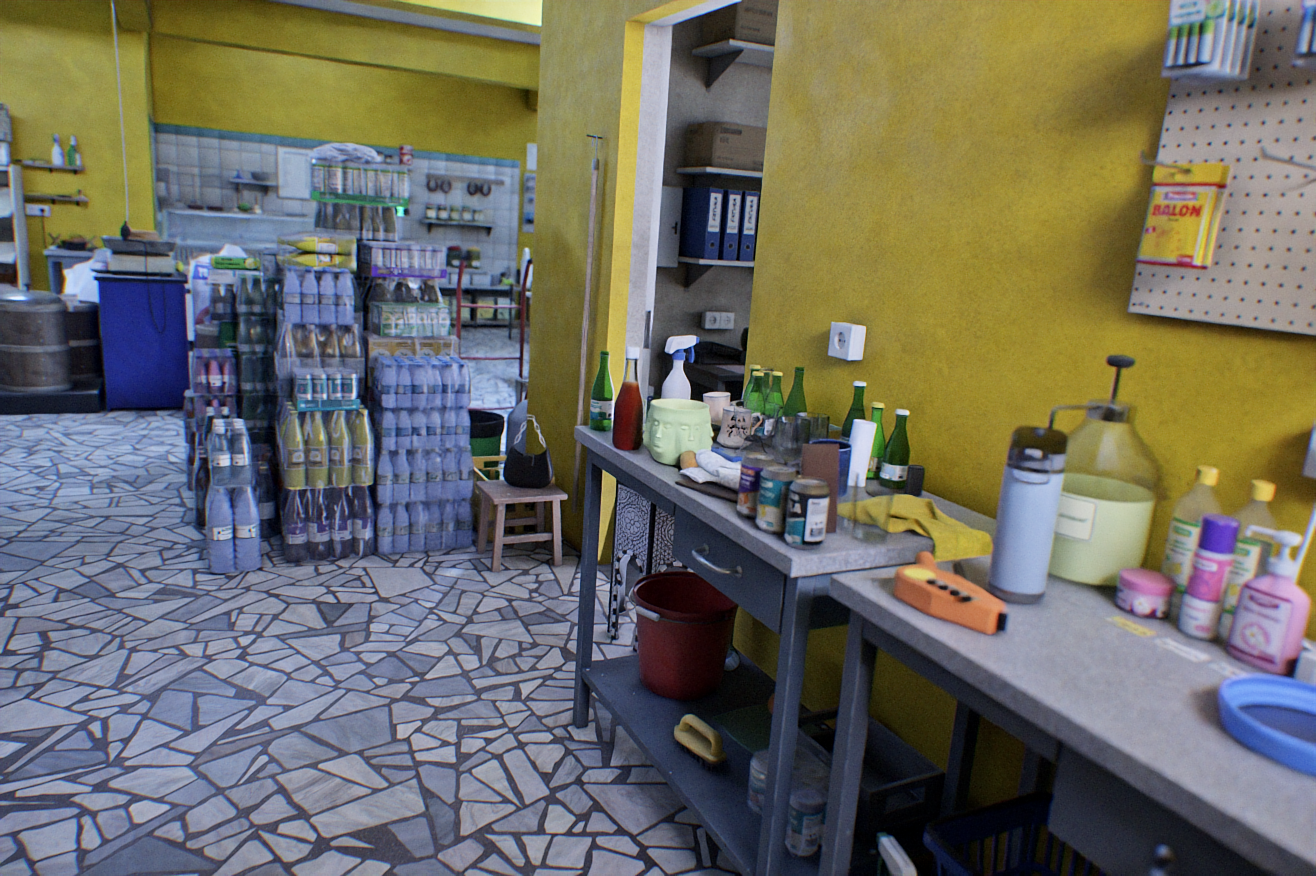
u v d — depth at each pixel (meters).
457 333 4.907
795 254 2.444
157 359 5.823
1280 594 1.196
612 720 2.617
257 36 8.174
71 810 2.095
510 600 3.379
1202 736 1.038
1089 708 1.081
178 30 7.915
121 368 5.749
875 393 2.178
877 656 2.210
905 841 1.895
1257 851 0.879
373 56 8.610
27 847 1.973
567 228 3.900
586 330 3.678
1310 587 1.349
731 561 1.777
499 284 11.453
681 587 2.575
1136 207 1.567
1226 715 1.053
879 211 2.142
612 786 2.312
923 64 2.000
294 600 3.252
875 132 2.145
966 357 1.919
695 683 2.379
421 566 3.640
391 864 1.989
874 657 1.455
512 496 3.601
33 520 3.846
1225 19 1.300
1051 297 1.726
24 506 4.003
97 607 3.098
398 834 2.083
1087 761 1.077
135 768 2.260
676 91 4.273
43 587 3.223
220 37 8.056
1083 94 1.651
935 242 1.986
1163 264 1.429
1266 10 1.353
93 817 2.078
